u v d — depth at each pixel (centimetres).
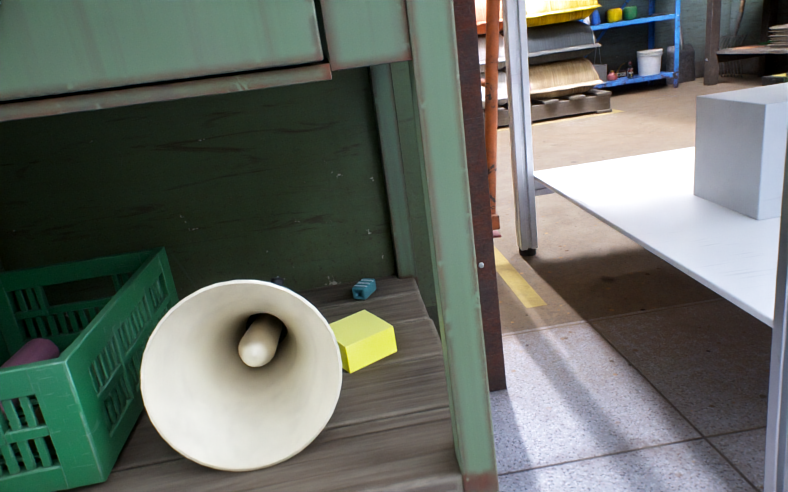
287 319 66.9
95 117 95.4
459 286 50.8
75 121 95.2
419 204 106.4
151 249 91.0
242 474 61.5
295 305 62.0
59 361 57.8
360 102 99.8
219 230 103.3
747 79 468.1
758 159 105.3
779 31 406.6
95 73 42.1
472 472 56.8
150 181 99.4
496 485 57.6
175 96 43.8
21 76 41.6
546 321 130.9
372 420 67.5
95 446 61.0
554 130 365.1
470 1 87.3
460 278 50.6
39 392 58.3
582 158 280.9
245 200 102.3
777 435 70.1
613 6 493.0
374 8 43.7
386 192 101.7
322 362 63.8
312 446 64.2
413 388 72.1
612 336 121.5
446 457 59.7
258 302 64.3
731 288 84.1
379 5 43.7
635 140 304.1
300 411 64.5
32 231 99.5
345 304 98.8
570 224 191.6
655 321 125.3
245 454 62.6
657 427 93.8
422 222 107.5
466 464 56.4
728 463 85.0
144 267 82.8
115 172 98.3
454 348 52.6
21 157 95.9
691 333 119.1
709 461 85.7
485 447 56.1
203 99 96.6
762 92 113.9
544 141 335.0
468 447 55.9
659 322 124.7
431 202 48.3
